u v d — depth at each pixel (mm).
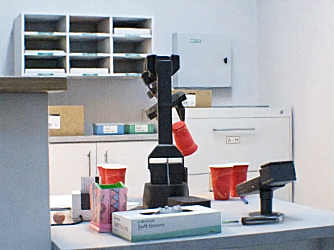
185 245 1427
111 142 3378
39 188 1420
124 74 3538
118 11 3857
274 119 3735
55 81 1319
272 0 3997
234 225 1597
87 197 1683
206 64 3973
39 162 1419
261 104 4162
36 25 3671
